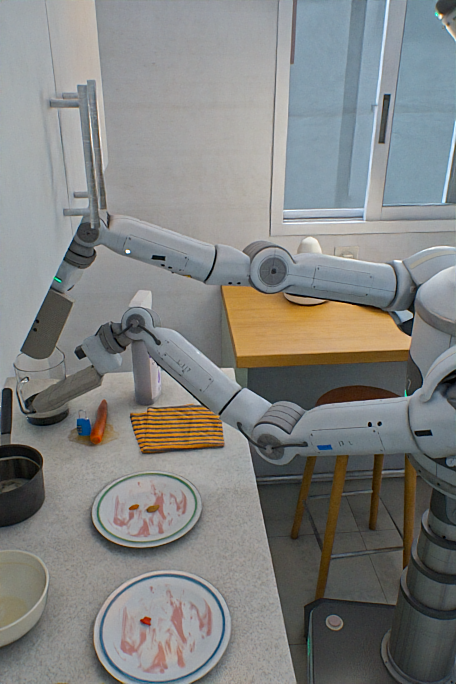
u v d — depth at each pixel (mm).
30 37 606
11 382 1520
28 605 911
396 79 1853
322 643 1594
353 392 1929
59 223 722
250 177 1940
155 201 1949
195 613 902
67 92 813
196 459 1243
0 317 467
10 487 1158
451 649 1436
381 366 2309
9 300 494
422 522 1356
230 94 1821
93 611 914
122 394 1469
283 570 2116
